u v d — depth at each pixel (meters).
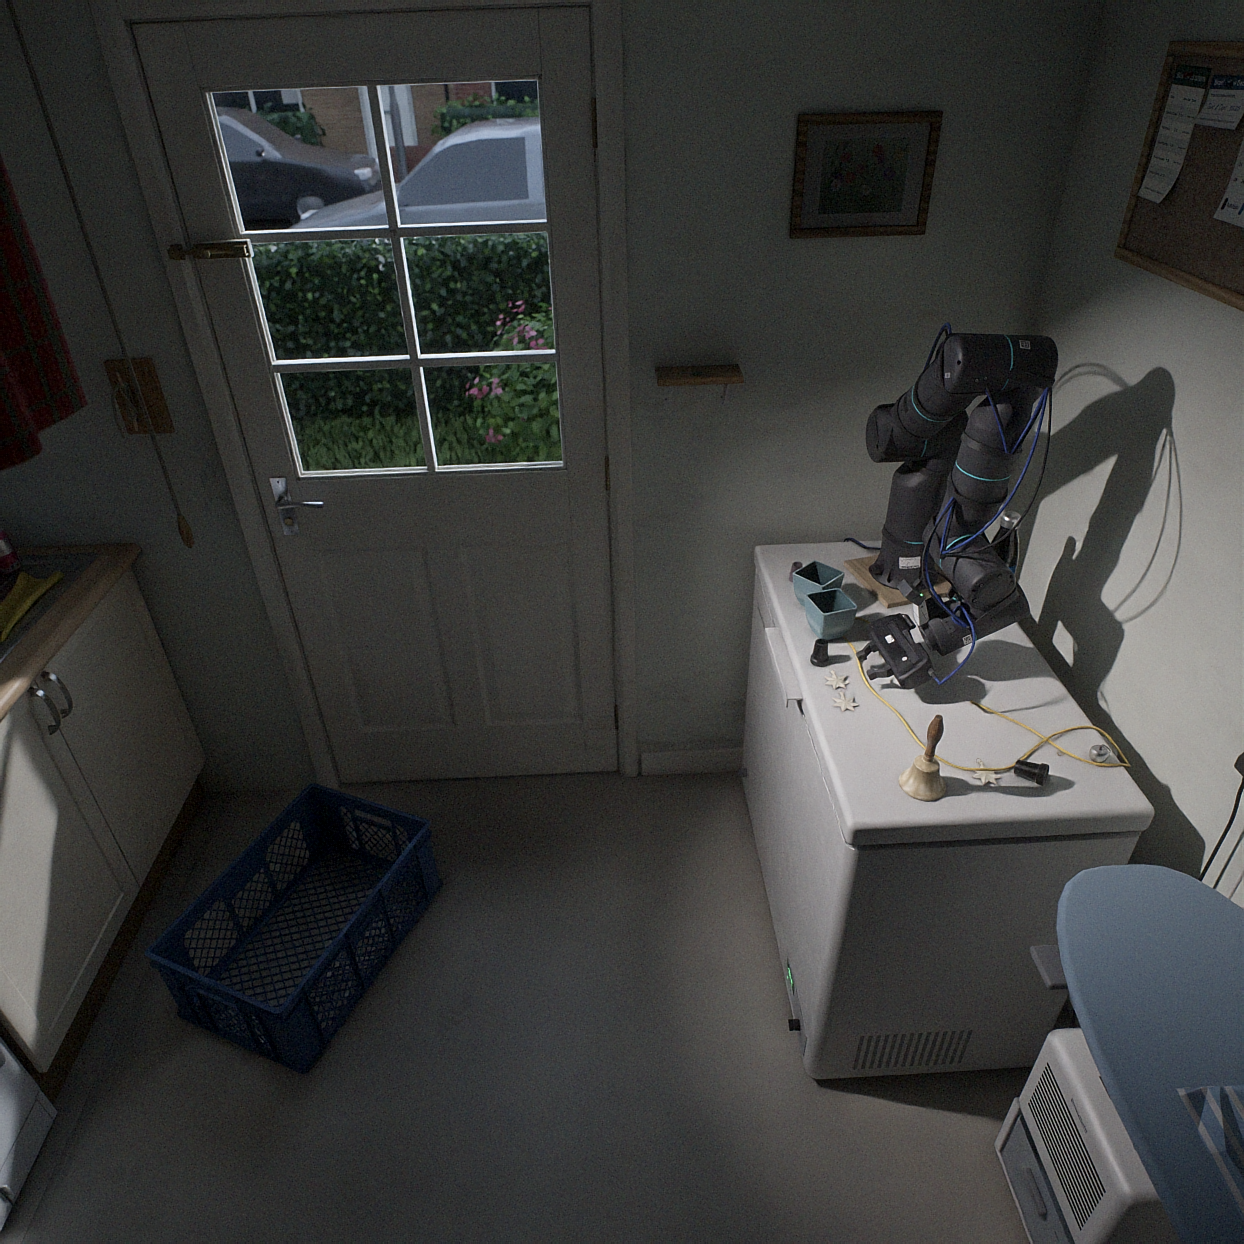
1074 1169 1.505
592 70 1.781
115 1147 1.884
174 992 2.076
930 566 2.071
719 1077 1.985
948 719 1.707
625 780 2.790
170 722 2.493
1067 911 1.295
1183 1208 0.962
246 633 2.459
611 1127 1.899
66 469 2.165
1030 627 2.137
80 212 1.802
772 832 2.240
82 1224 1.758
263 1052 2.046
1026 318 2.048
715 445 2.198
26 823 1.855
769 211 1.898
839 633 1.923
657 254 1.939
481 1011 2.136
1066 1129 1.527
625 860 2.519
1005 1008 1.813
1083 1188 1.475
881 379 2.118
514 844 2.580
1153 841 1.677
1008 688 1.782
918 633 1.952
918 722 1.702
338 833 2.526
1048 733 1.666
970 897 1.604
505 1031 2.091
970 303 2.024
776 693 2.109
